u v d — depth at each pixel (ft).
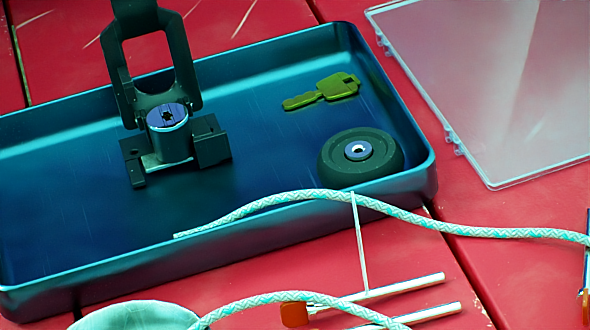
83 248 2.411
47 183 2.567
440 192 2.402
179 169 2.542
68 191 2.540
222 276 2.320
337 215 2.325
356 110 2.600
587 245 2.199
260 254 2.336
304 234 2.330
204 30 2.906
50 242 2.436
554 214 2.316
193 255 2.292
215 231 2.275
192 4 2.992
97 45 2.923
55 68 2.880
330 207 2.311
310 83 2.688
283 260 2.328
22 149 2.654
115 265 2.261
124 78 2.478
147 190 2.508
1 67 2.915
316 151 2.523
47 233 2.456
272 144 2.558
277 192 2.451
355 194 2.290
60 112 2.641
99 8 3.038
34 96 2.812
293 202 2.424
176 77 2.562
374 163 2.382
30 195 2.547
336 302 2.157
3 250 2.433
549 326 2.124
